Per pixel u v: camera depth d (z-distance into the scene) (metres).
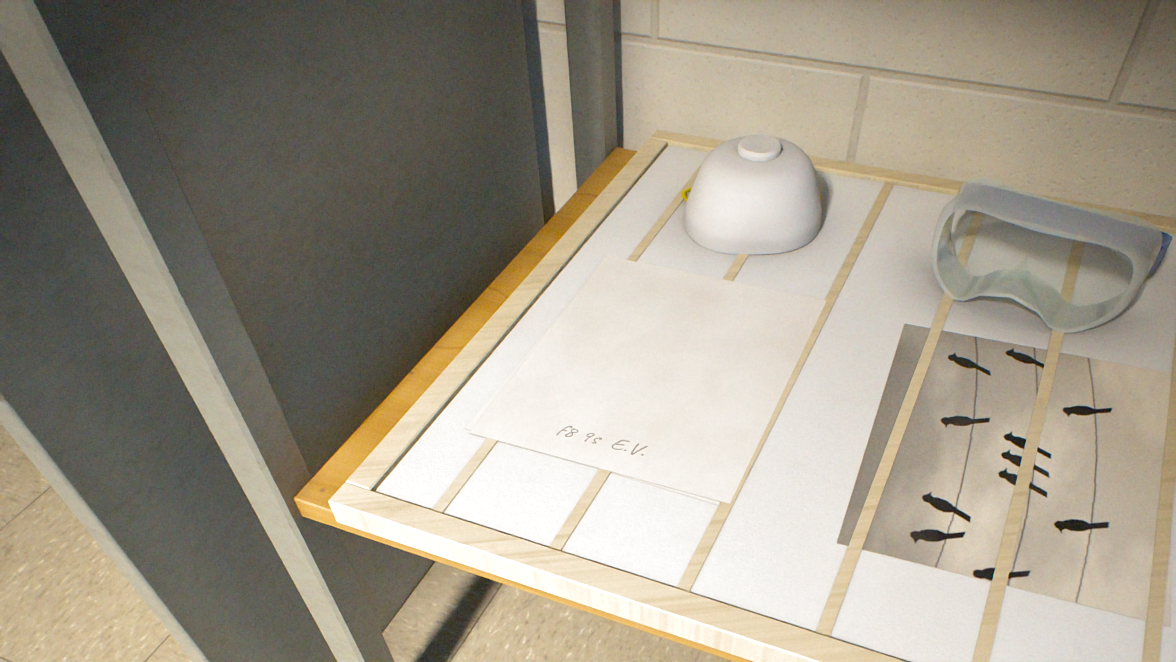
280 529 0.587
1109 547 0.496
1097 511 0.513
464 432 0.574
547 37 0.811
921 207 0.727
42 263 0.451
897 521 0.513
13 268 0.438
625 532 0.515
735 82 0.773
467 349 0.623
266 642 0.724
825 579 0.489
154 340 0.529
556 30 0.802
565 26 0.796
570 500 0.533
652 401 0.585
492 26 0.739
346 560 0.646
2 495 1.038
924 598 0.479
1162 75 0.644
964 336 0.619
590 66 0.767
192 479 0.592
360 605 0.684
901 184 0.751
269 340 0.617
